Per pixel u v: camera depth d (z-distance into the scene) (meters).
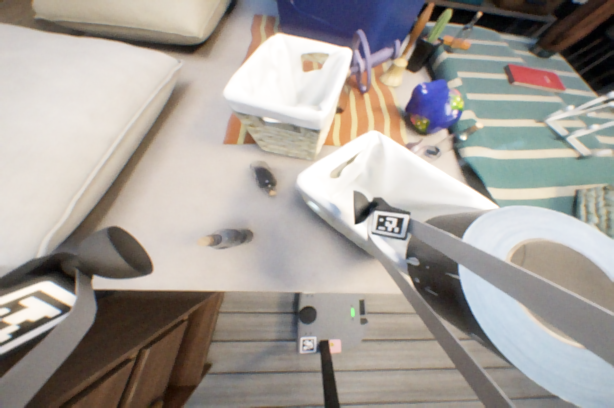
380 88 0.432
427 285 0.106
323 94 0.299
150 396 0.331
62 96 0.198
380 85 0.437
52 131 0.189
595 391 0.068
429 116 0.322
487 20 1.298
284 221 0.272
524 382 0.650
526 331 0.075
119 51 0.251
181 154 0.302
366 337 0.660
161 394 0.358
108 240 0.058
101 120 0.222
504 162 0.365
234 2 0.544
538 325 0.076
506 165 0.362
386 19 0.335
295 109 0.181
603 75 1.373
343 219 0.138
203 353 0.536
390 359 0.640
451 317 0.094
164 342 0.352
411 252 0.126
